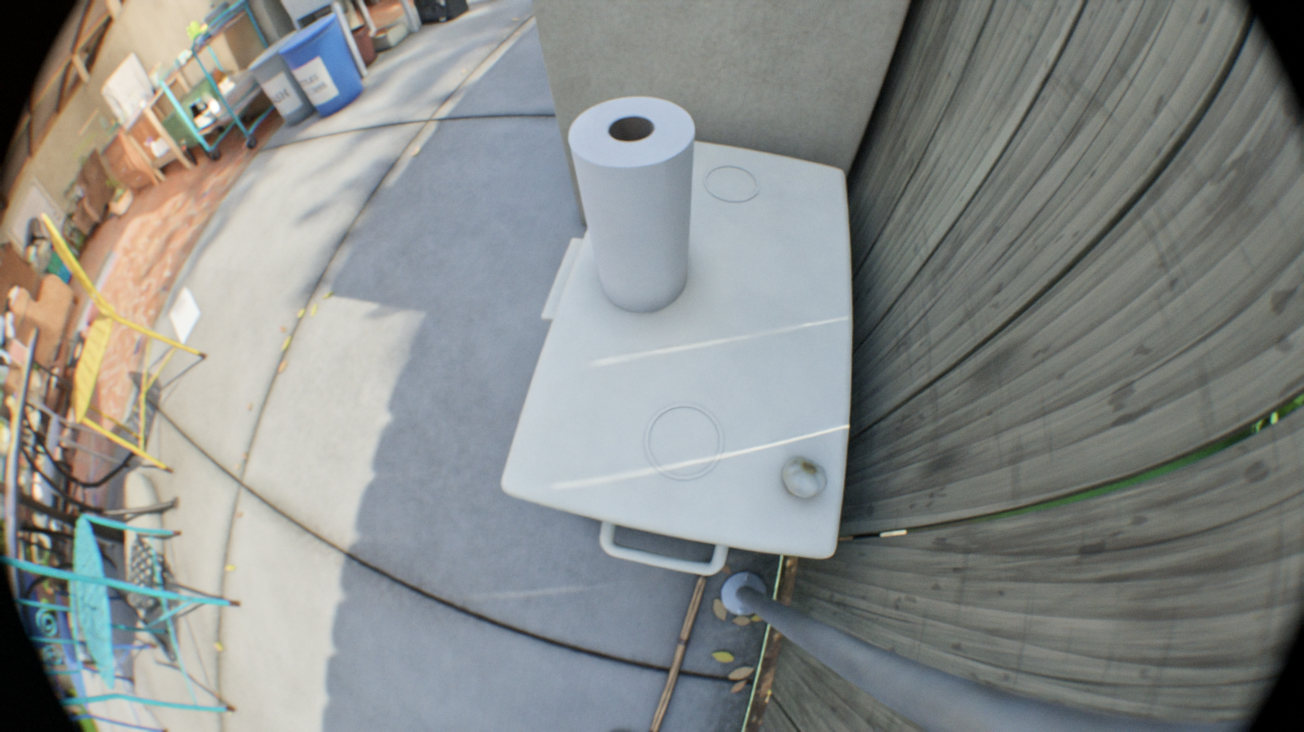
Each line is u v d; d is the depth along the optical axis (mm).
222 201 1296
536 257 1014
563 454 461
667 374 497
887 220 570
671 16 516
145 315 1044
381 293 988
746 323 522
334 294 996
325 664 609
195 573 638
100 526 418
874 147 638
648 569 736
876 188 620
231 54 1167
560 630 688
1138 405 126
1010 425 247
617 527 768
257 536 716
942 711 120
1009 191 264
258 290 1026
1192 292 88
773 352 506
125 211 1669
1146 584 89
